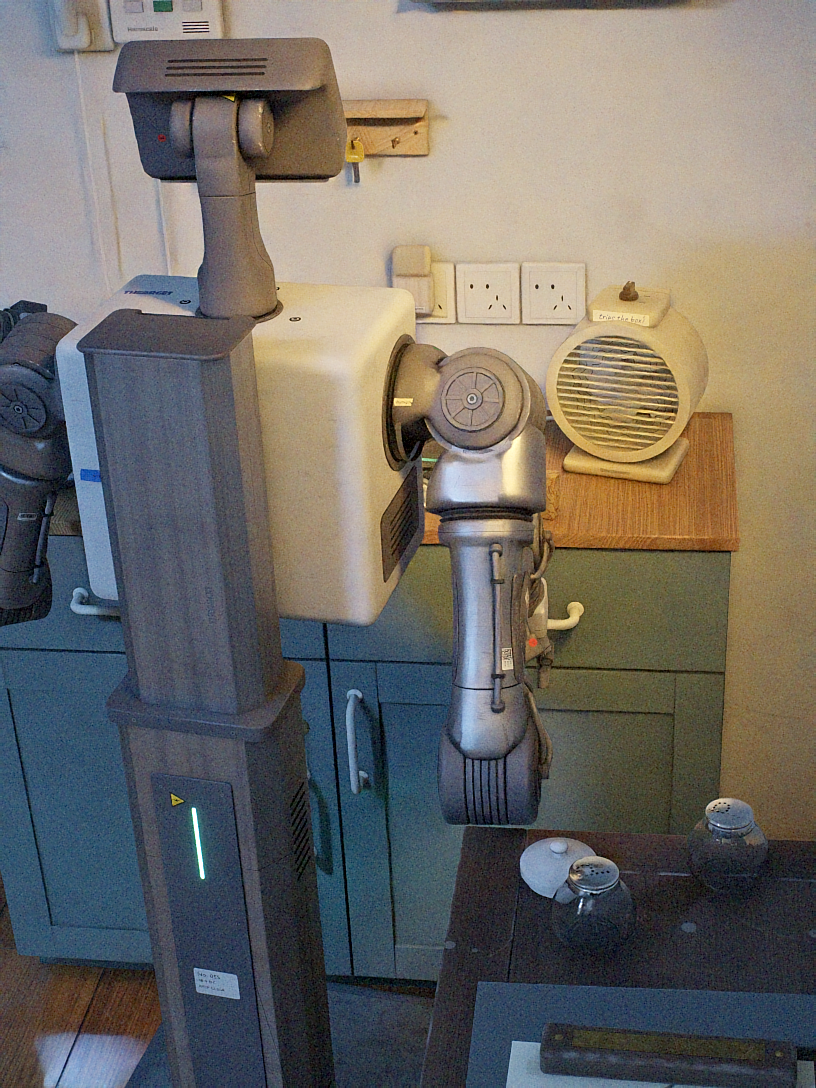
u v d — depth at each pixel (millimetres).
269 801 1623
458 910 1584
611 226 2294
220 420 1456
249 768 1596
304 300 1641
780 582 2510
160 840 1664
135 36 2233
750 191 2246
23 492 1800
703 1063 1365
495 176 2283
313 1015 1784
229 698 1581
